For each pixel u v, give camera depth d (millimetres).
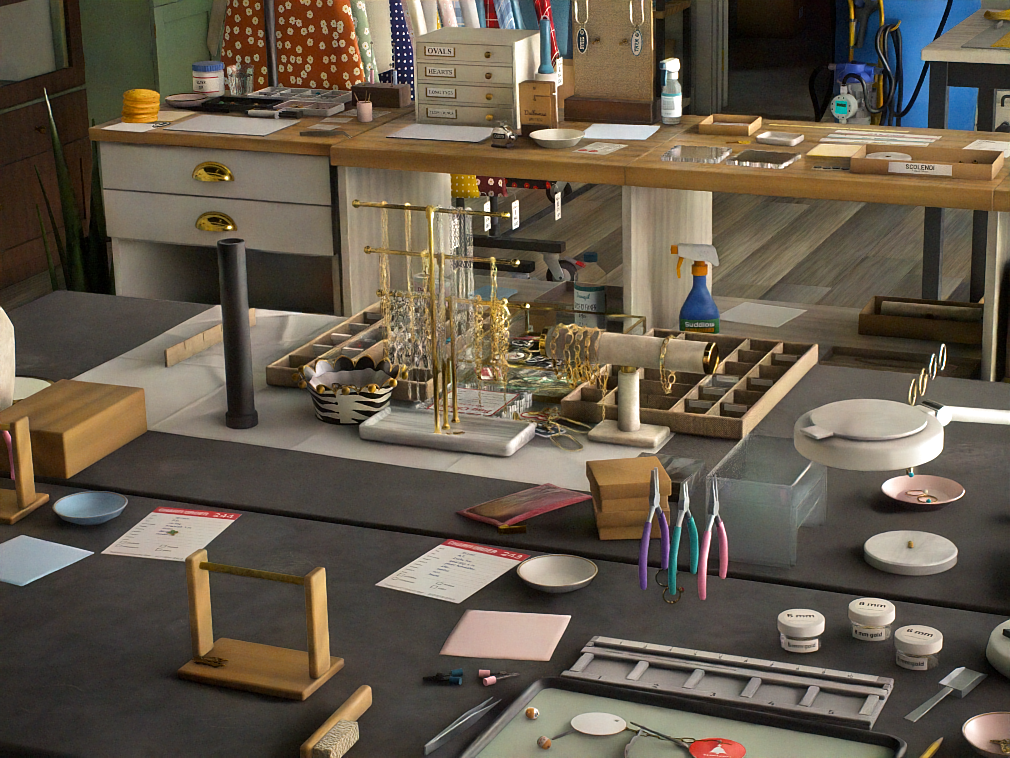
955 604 2258
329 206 4653
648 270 4474
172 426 2853
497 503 2534
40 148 7022
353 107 4973
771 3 11446
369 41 5518
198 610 2128
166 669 2145
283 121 4816
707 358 2669
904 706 2032
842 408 1926
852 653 2145
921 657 2118
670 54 9413
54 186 7128
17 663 2166
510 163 4405
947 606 2260
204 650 2147
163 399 2963
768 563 2369
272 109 4882
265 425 2849
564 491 2555
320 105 4962
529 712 2005
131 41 7753
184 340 3136
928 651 2091
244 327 2801
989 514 2492
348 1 5430
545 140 4465
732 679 2085
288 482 2644
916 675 2095
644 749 1953
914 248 7244
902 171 4168
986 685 2070
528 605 2274
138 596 2319
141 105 4831
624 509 2431
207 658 2131
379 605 2282
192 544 2455
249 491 2617
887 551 2360
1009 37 5785
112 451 2760
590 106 4729
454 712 2041
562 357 2753
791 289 6795
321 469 2685
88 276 5195
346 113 4901
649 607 2262
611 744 1964
